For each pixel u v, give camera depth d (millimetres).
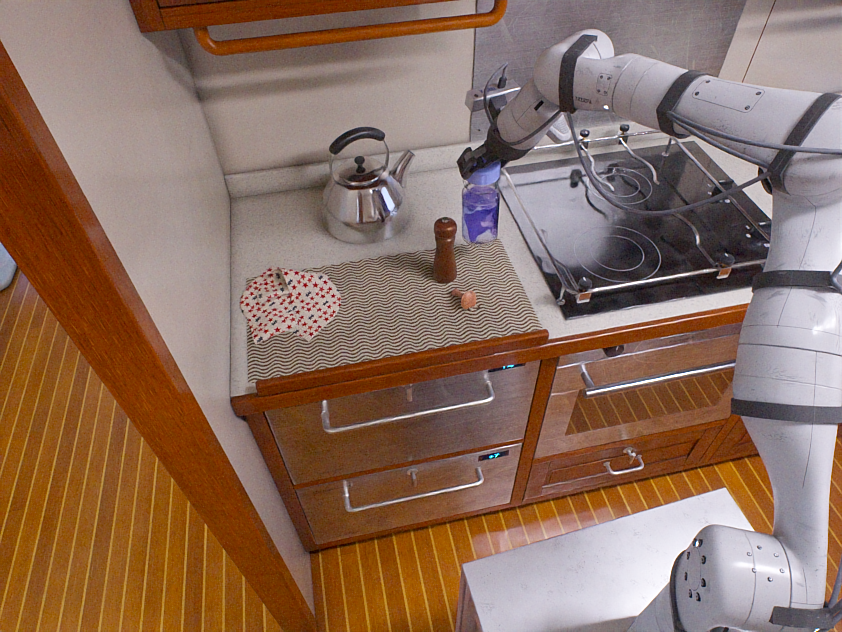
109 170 632
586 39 724
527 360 1115
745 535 558
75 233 526
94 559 1740
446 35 1252
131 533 1791
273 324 1119
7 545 1773
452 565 1711
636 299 1162
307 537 1585
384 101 1332
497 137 892
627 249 1261
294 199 1409
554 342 1098
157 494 1874
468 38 1267
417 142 1428
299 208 1386
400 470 1418
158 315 713
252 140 1333
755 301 585
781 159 545
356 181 1233
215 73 1209
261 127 1315
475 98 929
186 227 929
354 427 1152
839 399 535
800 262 575
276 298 1182
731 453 1789
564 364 1229
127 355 651
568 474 1653
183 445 799
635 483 1870
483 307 1162
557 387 1291
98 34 672
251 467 1110
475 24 968
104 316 603
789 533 556
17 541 1781
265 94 1263
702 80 619
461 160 988
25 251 528
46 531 1800
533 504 1830
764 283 582
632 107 675
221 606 1647
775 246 607
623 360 1267
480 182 1057
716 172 1442
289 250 1287
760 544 547
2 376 2199
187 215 949
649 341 1233
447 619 1614
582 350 1129
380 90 1311
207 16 858
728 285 1183
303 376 1016
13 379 2189
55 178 487
